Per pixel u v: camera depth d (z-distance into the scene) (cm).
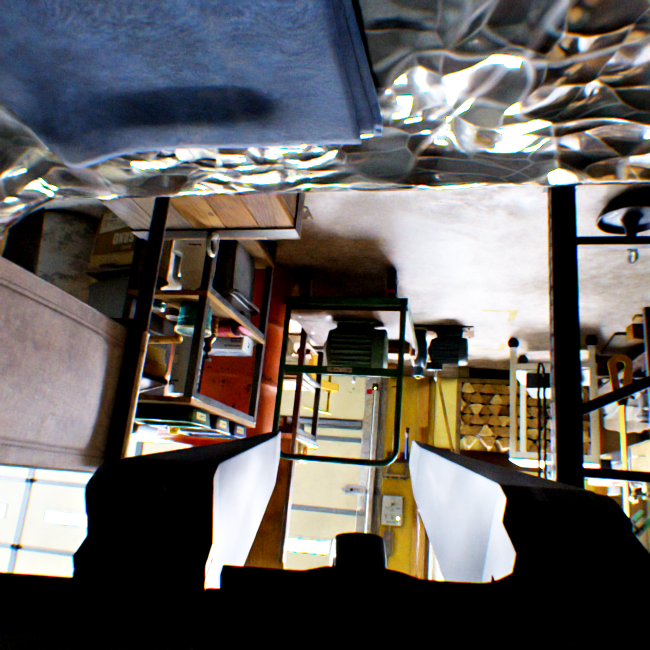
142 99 22.6
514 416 354.5
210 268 191.5
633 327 321.0
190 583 12.4
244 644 9.5
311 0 17.0
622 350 368.8
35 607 12.1
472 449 483.5
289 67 19.9
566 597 11.7
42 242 242.1
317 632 9.0
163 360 225.3
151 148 25.5
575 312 175.2
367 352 285.0
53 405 61.4
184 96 22.2
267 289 253.0
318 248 261.2
